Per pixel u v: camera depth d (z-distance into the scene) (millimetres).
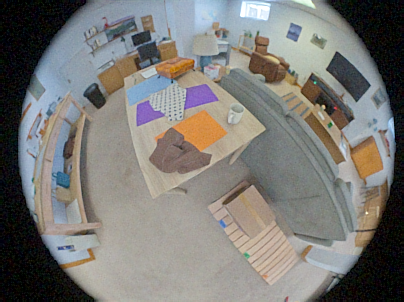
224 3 1844
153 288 505
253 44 2680
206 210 1043
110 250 673
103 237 740
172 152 465
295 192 633
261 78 1153
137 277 556
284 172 686
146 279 568
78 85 1345
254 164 1027
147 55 1530
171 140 539
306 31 1017
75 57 776
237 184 1170
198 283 617
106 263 540
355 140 1207
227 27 2858
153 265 695
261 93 638
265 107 616
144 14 1094
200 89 742
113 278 428
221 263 759
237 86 713
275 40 1967
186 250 830
